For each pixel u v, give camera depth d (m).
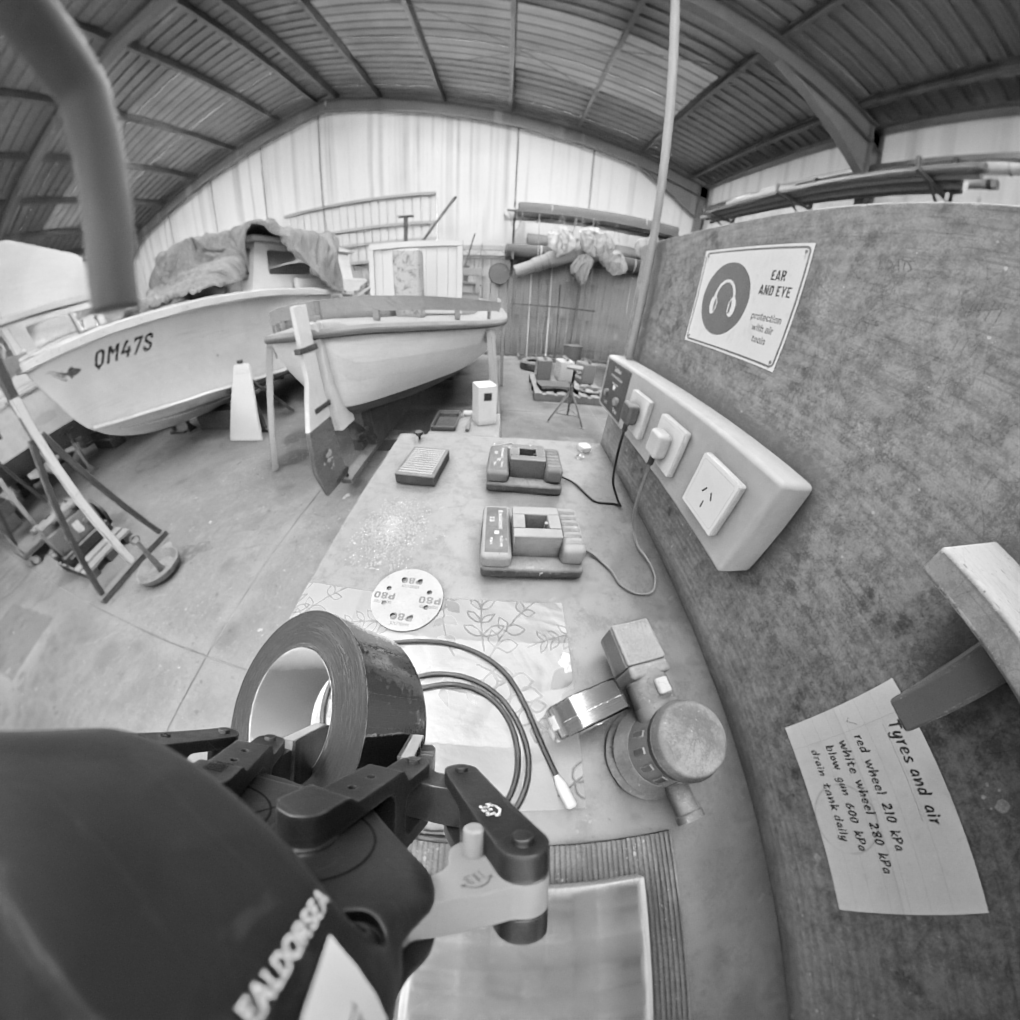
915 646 0.104
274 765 0.074
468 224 4.875
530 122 3.352
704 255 0.370
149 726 0.712
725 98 1.525
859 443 0.176
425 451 0.809
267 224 2.068
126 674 0.843
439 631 0.426
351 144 3.647
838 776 0.127
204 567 1.461
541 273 5.433
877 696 0.124
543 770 0.277
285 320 1.466
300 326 1.261
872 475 0.164
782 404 0.271
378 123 3.402
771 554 0.287
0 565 0.964
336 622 0.146
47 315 1.288
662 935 0.111
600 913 0.135
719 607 0.369
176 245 1.842
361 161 3.911
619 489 0.748
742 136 2.029
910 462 0.127
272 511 1.928
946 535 0.095
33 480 2.033
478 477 0.768
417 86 2.737
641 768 0.232
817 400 0.221
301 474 2.329
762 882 0.128
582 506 0.685
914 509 0.123
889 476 0.147
